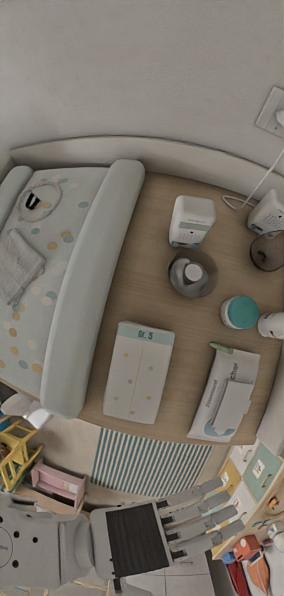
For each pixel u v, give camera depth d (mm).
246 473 709
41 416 804
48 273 318
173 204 369
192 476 1017
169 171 369
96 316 281
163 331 283
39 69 113
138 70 135
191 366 317
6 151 321
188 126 240
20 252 314
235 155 275
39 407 813
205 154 286
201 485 120
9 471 780
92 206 297
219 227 357
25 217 335
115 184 299
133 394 268
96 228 284
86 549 53
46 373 253
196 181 380
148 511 96
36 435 1118
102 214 289
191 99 178
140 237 359
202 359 318
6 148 309
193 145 276
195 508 96
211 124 220
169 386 312
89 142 303
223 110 181
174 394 309
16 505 80
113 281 346
